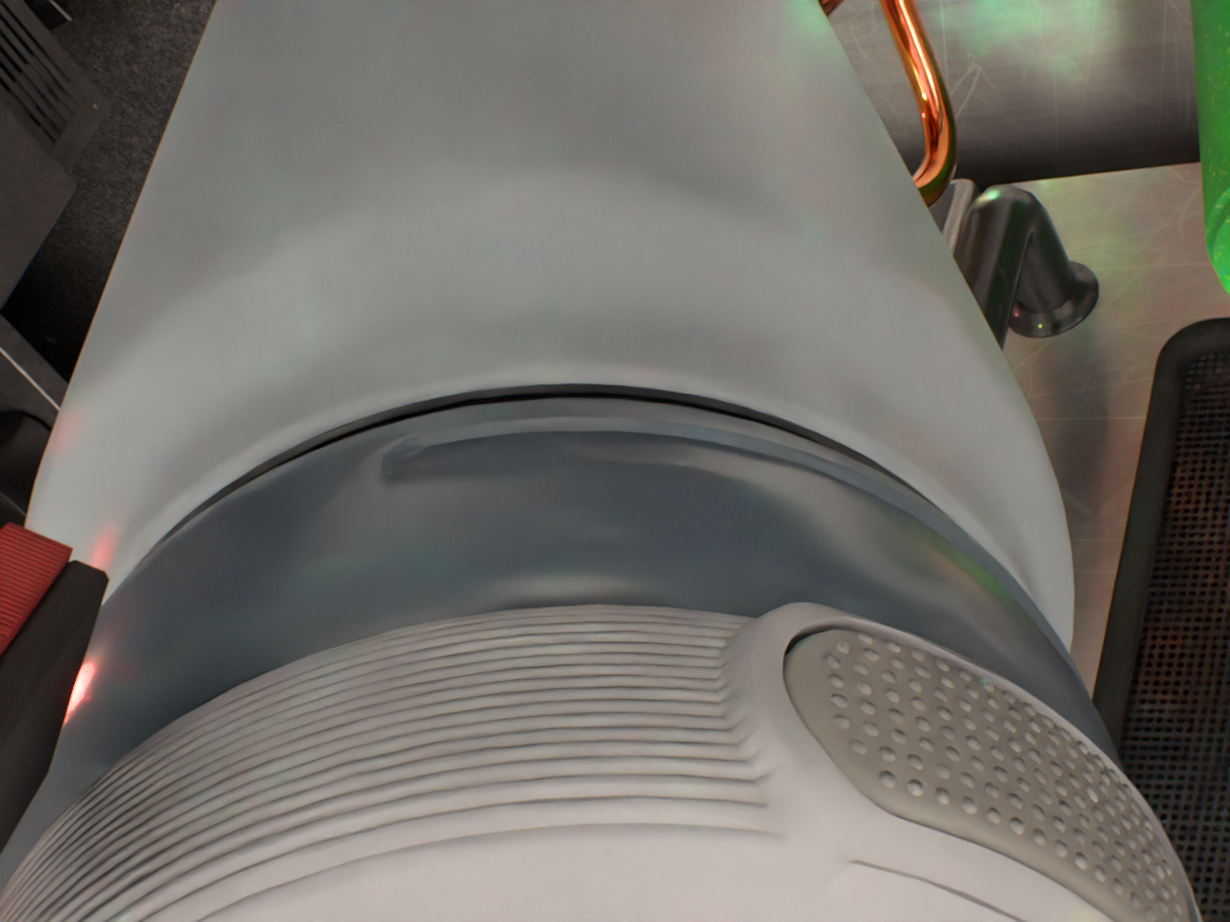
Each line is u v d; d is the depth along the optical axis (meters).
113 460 0.111
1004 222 0.423
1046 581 0.120
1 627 0.074
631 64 0.127
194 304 0.111
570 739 0.074
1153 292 0.447
